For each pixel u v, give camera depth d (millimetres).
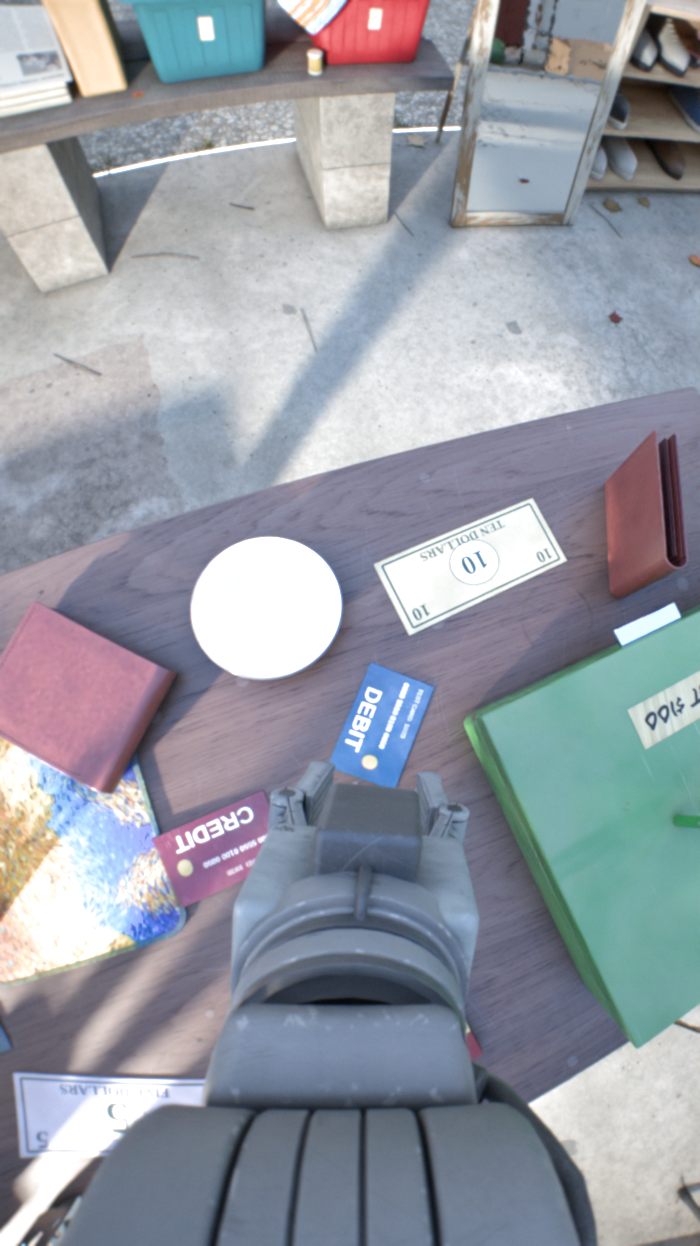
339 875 136
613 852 316
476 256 1430
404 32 909
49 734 297
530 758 315
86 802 312
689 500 497
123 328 1113
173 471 1085
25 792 301
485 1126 73
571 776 319
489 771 366
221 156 1284
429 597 408
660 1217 999
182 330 1153
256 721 356
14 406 1009
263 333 1208
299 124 1204
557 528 452
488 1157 66
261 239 1260
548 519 451
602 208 1620
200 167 1259
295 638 368
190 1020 301
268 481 1139
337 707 373
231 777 344
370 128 1075
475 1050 338
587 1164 995
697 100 1459
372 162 1168
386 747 376
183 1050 295
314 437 1189
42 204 869
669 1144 1050
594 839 315
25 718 294
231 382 1161
